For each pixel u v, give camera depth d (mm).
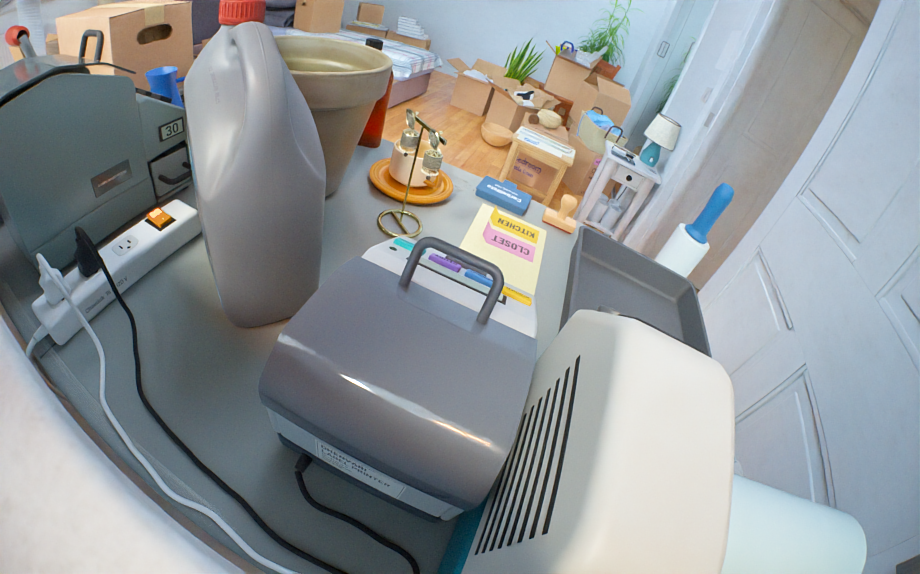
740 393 559
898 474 166
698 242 562
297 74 356
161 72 528
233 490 247
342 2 2918
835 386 330
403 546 255
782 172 1534
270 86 216
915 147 255
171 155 486
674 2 2609
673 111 1955
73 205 310
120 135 337
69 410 413
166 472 239
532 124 2503
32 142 227
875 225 342
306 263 338
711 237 1958
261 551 222
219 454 267
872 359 277
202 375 312
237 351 342
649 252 2195
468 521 235
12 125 196
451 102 3457
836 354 353
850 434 265
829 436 300
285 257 313
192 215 410
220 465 260
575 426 155
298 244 314
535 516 140
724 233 1904
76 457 51
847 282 378
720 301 821
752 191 1686
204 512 225
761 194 1666
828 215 484
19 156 218
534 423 214
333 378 250
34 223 263
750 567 113
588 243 608
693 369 144
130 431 249
